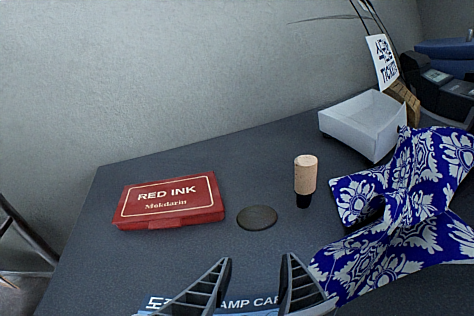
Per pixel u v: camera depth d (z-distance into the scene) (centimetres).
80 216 25.2
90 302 13.1
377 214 5.5
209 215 15.9
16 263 61.7
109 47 28.7
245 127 28.7
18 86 34.7
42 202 45.2
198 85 28.0
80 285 15.2
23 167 42.0
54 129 36.7
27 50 31.6
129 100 31.5
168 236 17.0
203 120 30.0
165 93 29.8
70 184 41.2
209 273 8.3
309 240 9.5
